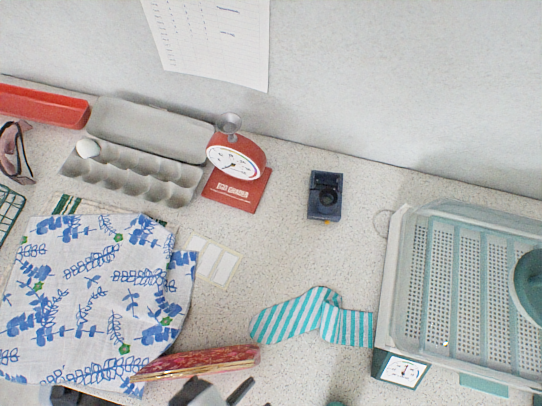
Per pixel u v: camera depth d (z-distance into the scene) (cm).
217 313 55.1
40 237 59.3
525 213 64.0
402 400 50.4
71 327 53.2
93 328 52.8
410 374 46.9
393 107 52.3
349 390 50.8
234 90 59.1
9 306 54.3
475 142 55.0
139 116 68.3
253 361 42.0
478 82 43.6
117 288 54.9
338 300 54.9
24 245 58.6
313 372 51.7
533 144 51.7
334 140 65.7
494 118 48.8
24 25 57.7
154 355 52.1
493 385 47.8
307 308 55.3
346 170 67.1
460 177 66.1
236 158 54.9
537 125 47.8
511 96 44.3
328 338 51.6
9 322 53.4
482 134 52.7
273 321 54.4
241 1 41.5
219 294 56.4
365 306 56.1
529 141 51.3
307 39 44.4
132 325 53.4
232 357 44.7
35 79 74.9
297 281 57.6
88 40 56.9
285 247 60.1
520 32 36.0
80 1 48.9
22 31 59.5
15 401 125.2
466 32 37.6
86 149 62.1
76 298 55.1
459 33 37.9
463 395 50.8
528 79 41.2
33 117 66.9
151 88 65.7
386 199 64.6
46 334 52.8
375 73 46.8
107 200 63.2
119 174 63.7
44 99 71.8
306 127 64.0
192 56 53.3
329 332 51.7
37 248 58.5
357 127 59.7
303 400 50.1
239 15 43.5
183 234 60.7
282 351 52.9
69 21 53.6
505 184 64.2
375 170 67.3
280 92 56.3
